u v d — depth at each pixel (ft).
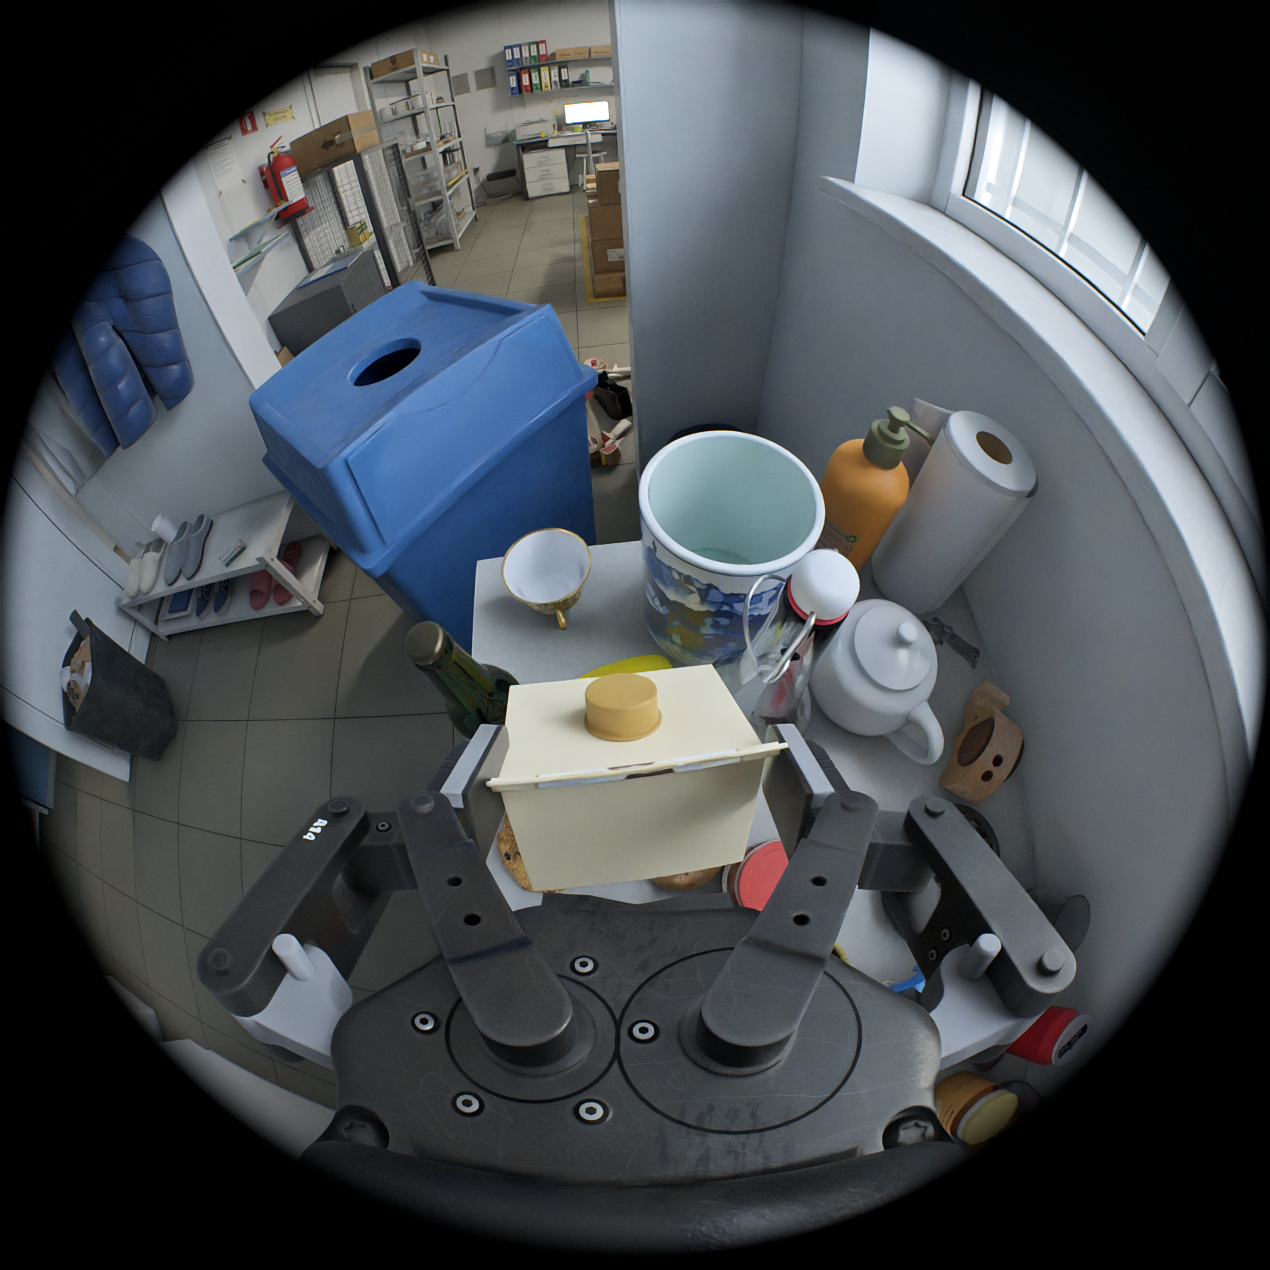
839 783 0.349
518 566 1.611
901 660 1.180
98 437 1.881
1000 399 1.249
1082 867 0.916
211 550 3.806
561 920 0.215
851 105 1.162
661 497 1.374
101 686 2.713
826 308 2.381
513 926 0.188
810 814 0.322
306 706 4.148
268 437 2.182
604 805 0.422
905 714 1.211
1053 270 1.001
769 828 1.354
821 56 1.038
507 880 1.308
